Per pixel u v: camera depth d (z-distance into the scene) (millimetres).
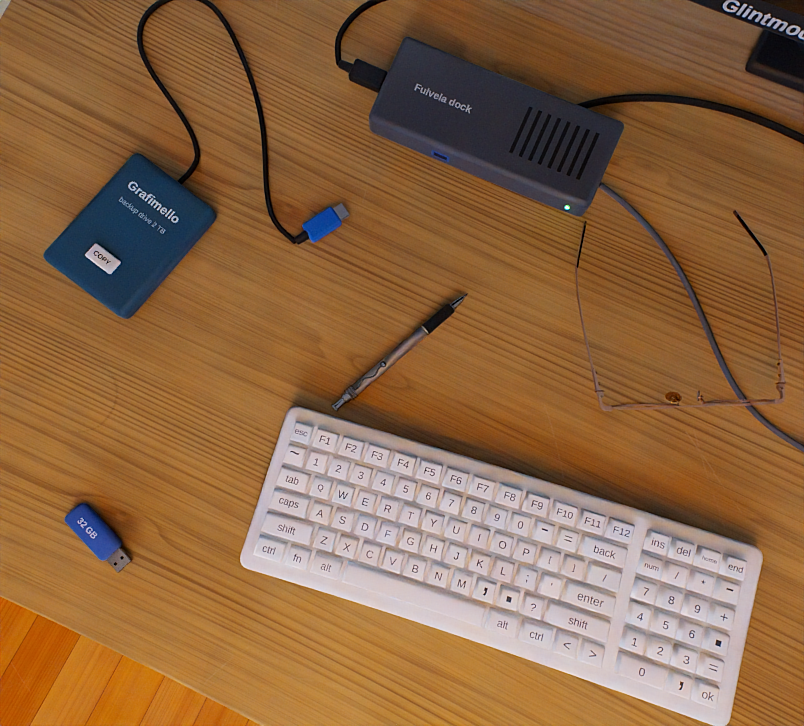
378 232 551
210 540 514
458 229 552
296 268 546
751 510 519
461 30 577
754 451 526
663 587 489
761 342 538
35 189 555
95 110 565
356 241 550
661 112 567
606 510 499
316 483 498
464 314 541
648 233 551
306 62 573
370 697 498
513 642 491
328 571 492
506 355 536
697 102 562
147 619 506
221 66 572
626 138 563
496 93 539
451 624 493
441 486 502
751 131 564
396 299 543
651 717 498
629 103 568
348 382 533
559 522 499
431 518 494
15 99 566
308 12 579
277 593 509
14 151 559
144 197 535
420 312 541
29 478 521
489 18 579
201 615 506
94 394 531
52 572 511
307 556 493
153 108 566
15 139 561
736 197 556
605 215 554
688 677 484
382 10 580
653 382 533
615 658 490
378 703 498
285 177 558
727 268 547
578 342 538
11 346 536
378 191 556
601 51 574
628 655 487
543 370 534
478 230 552
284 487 504
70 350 536
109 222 531
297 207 554
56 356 535
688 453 525
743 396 528
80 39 574
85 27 575
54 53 572
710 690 481
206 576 510
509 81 541
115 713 1193
